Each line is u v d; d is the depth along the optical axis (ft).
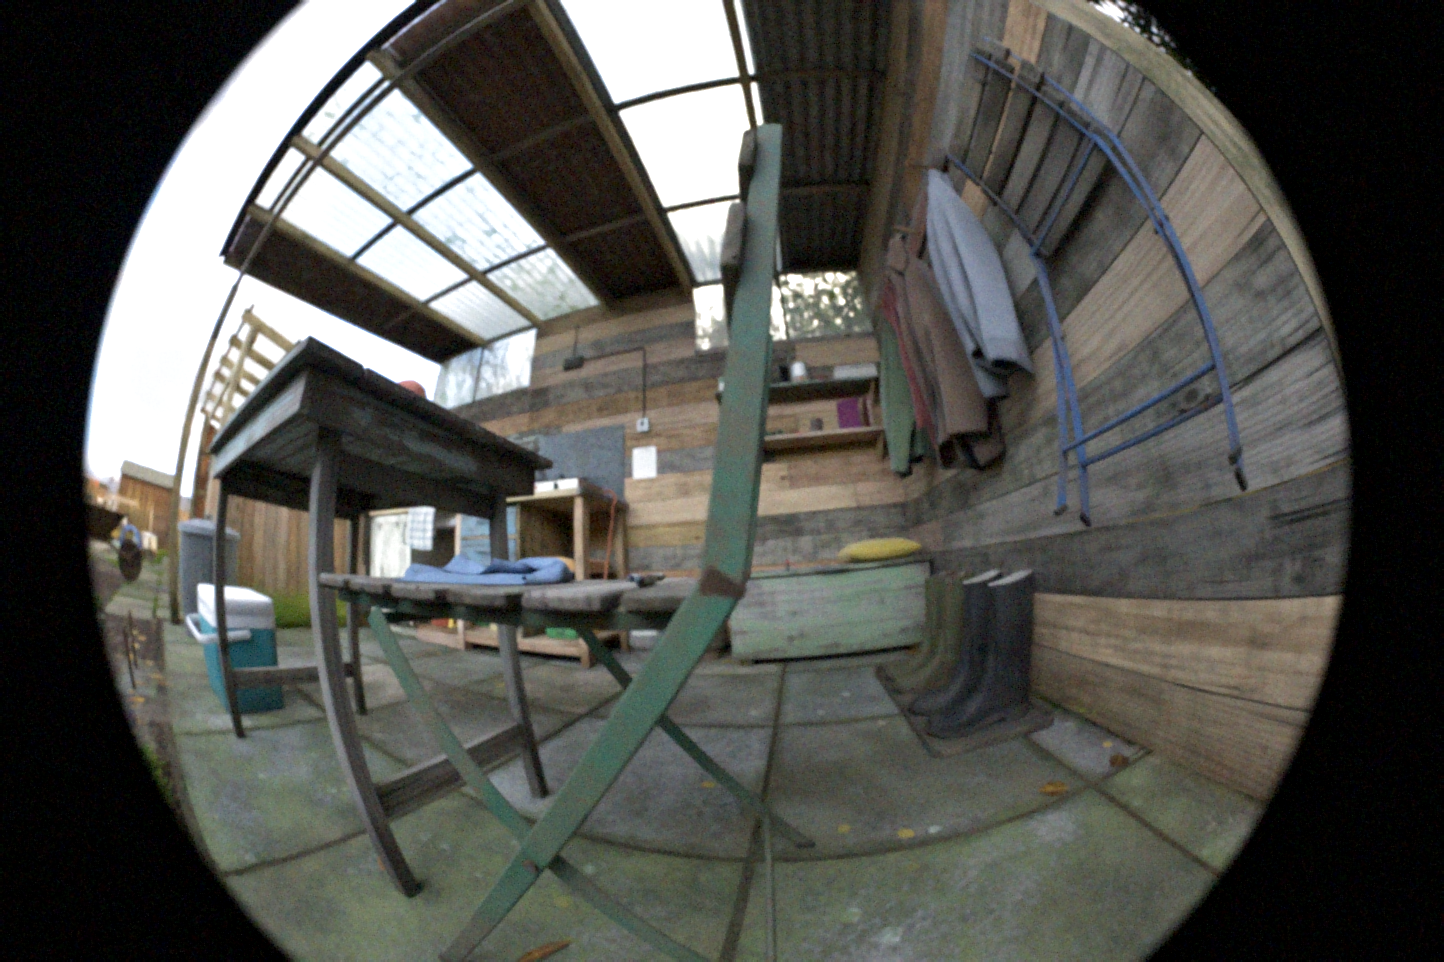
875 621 5.494
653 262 7.961
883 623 5.468
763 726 3.349
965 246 2.392
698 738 3.131
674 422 8.210
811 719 3.374
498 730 1.827
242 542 4.659
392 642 0.699
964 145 1.847
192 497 5.894
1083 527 2.010
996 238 2.477
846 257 8.004
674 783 2.296
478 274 6.811
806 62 3.168
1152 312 1.053
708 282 8.724
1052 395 2.283
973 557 4.083
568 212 5.952
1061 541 2.306
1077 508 2.084
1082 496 1.571
